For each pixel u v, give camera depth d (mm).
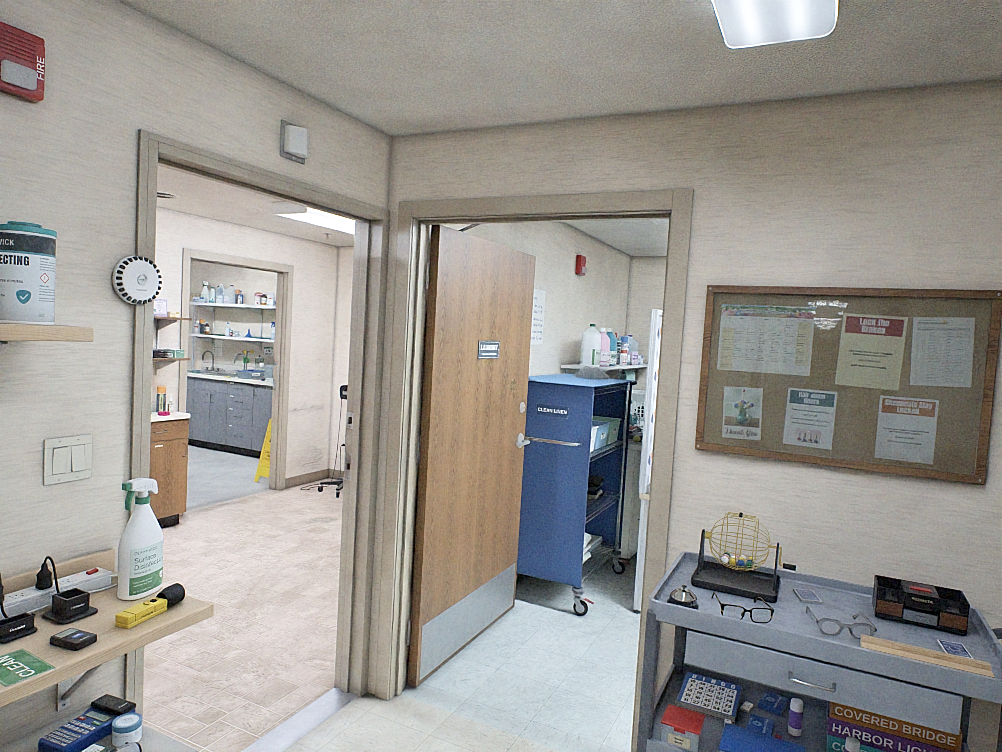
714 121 2191
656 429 2293
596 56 1858
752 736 1800
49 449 1621
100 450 1743
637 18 1626
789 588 2004
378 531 2849
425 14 1669
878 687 1541
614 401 4542
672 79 1989
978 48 1679
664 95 2121
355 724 2657
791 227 2097
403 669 2929
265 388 7492
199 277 8748
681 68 1906
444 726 2679
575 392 3785
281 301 6154
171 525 5027
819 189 2059
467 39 1798
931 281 1936
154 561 1649
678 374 2254
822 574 2085
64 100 1594
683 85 2030
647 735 1790
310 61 2012
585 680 3104
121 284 1727
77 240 1648
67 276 1633
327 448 6831
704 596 1900
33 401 1585
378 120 2549
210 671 2991
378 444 2829
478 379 3242
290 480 6378
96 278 1698
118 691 1844
